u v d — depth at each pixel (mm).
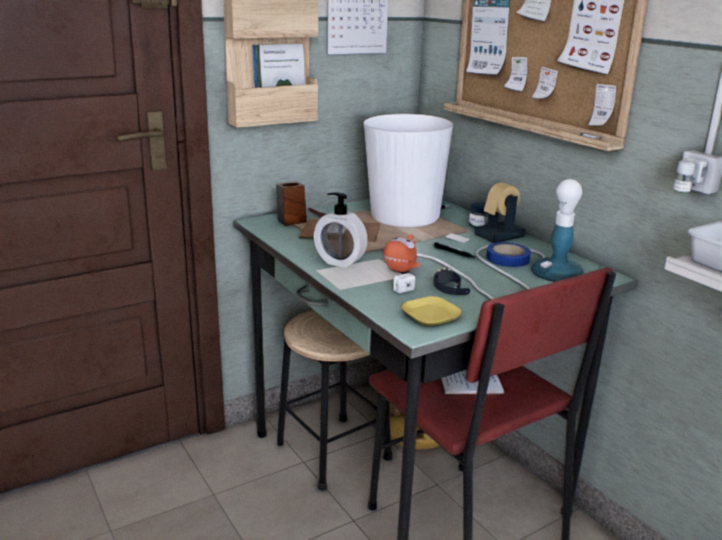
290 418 2375
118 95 1770
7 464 1944
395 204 1944
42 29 1625
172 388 2156
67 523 1875
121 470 2091
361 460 2174
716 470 1586
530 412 1650
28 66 1637
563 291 1458
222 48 1875
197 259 2035
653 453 1734
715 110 1425
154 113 1831
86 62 1705
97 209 1845
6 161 1678
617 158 1667
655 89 1543
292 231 1927
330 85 2094
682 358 1613
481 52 1985
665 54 1505
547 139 1846
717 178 1442
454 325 1418
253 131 2009
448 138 1912
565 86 1750
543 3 1758
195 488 2029
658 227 1605
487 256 1768
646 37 1537
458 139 2157
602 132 1680
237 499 1991
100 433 2073
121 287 1953
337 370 2501
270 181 2096
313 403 2464
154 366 2109
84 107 1735
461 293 1556
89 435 2055
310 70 2041
